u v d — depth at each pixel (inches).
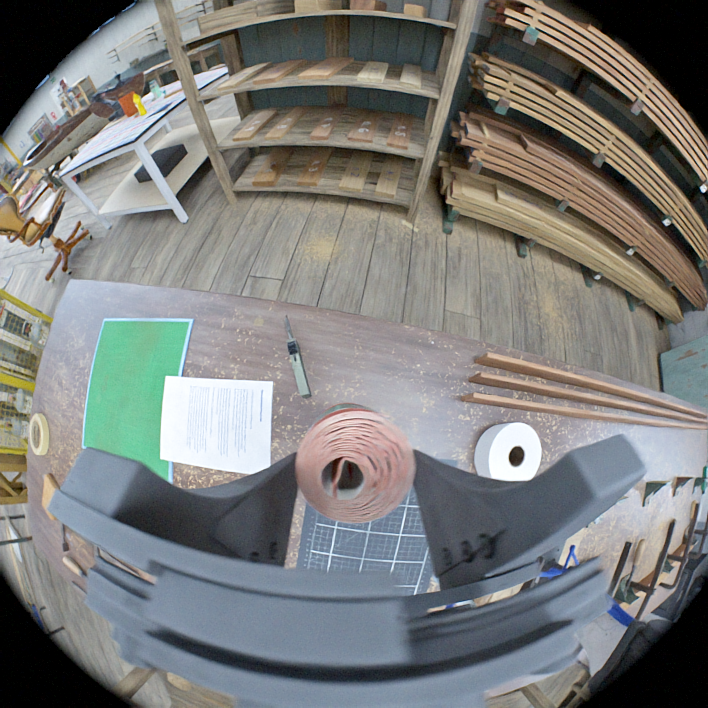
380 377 16.14
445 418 15.56
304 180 54.26
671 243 31.16
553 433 15.35
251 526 2.66
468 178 49.85
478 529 2.27
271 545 3.19
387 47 29.66
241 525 2.41
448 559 2.94
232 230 57.82
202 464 14.13
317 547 13.04
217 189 62.72
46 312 50.56
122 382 15.06
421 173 44.49
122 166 72.97
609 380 16.62
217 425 14.88
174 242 56.97
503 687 7.72
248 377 15.84
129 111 32.86
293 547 13.06
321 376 16.03
